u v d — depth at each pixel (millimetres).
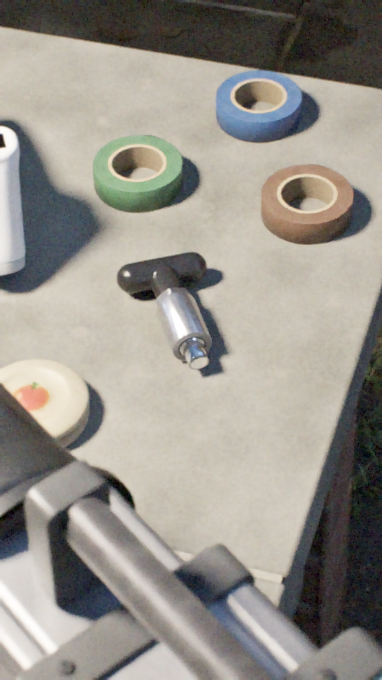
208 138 1141
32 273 1047
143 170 1118
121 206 1085
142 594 416
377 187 1100
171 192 1087
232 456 935
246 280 1038
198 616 410
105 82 1190
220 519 903
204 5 2661
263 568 879
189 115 1160
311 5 2646
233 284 1036
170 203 1093
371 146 1131
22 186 1109
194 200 1095
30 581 470
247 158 1125
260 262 1050
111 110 1166
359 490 1931
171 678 440
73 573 456
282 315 1015
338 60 2537
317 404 962
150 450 939
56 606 463
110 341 1002
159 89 1183
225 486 919
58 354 995
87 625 460
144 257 1056
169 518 904
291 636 449
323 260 1050
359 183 1103
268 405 962
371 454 1970
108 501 445
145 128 1151
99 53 1216
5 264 1014
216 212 1085
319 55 2548
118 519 433
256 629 451
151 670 442
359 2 2648
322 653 434
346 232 1068
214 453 937
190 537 894
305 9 2646
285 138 1139
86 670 439
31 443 504
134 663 443
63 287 1037
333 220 1050
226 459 933
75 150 1135
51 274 1046
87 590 468
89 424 954
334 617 1552
